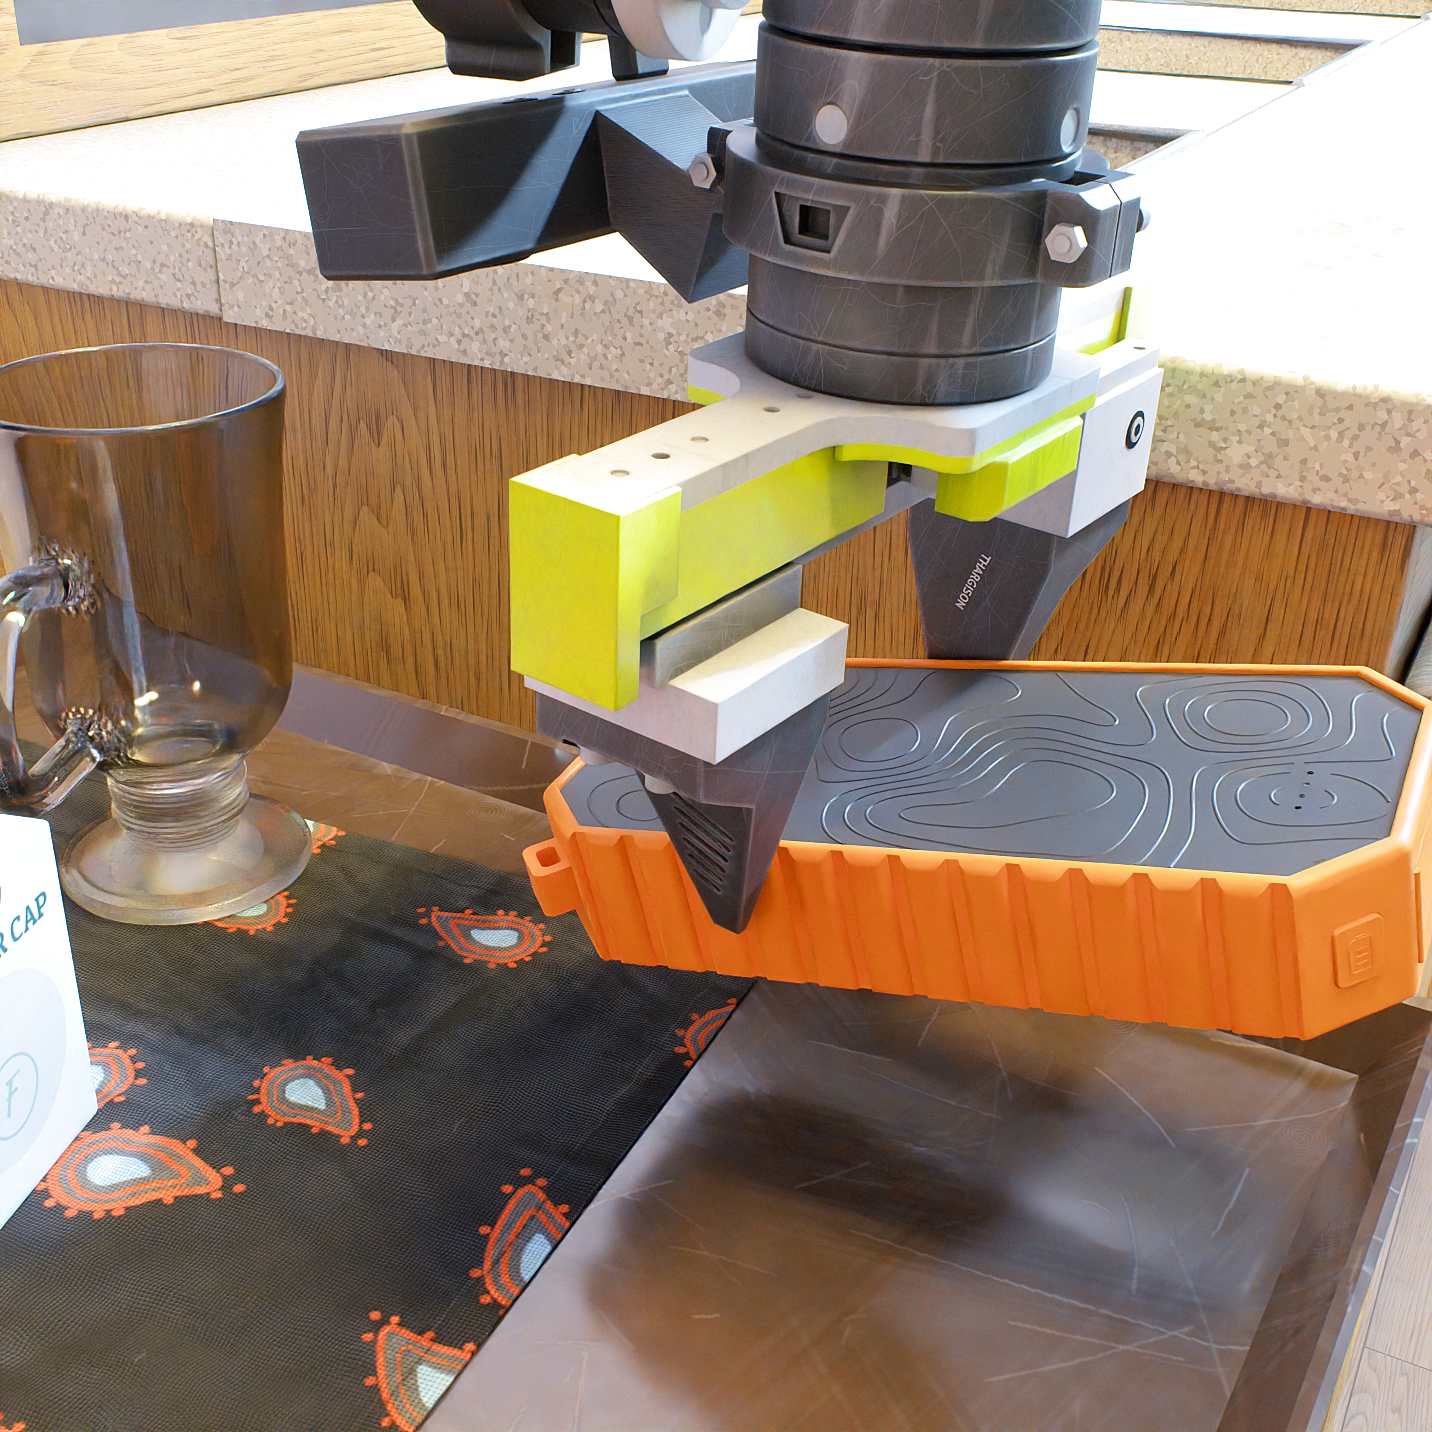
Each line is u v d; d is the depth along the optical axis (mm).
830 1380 331
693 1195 374
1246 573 444
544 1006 431
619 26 301
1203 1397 328
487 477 547
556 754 517
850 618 505
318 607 604
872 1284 352
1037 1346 339
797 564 300
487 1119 394
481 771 525
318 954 449
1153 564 455
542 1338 338
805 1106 401
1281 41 1069
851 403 300
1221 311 461
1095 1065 416
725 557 282
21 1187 365
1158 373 377
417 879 482
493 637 571
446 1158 382
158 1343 334
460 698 589
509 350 512
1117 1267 358
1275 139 721
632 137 326
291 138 682
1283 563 439
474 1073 408
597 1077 407
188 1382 326
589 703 290
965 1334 341
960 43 272
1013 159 282
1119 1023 431
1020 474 307
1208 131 737
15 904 351
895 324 293
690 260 330
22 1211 365
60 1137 378
